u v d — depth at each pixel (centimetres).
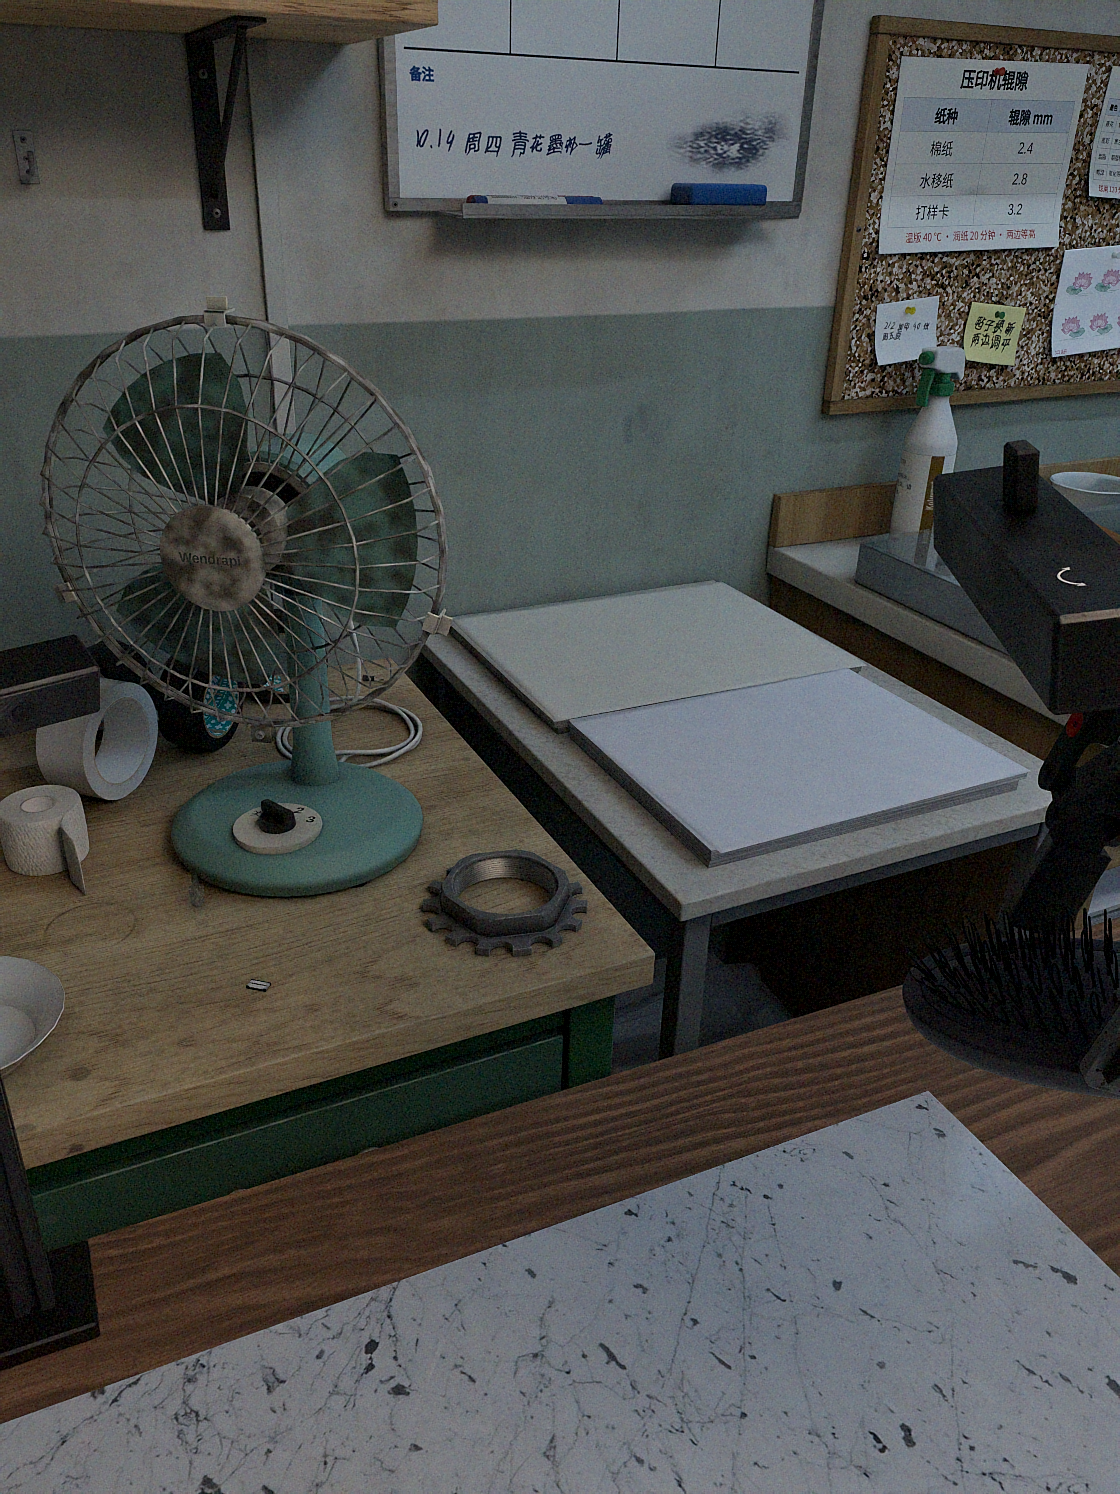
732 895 91.6
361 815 97.7
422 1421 58.5
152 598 86.9
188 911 90.5
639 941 88.4
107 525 118.8
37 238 105.7
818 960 164.8
